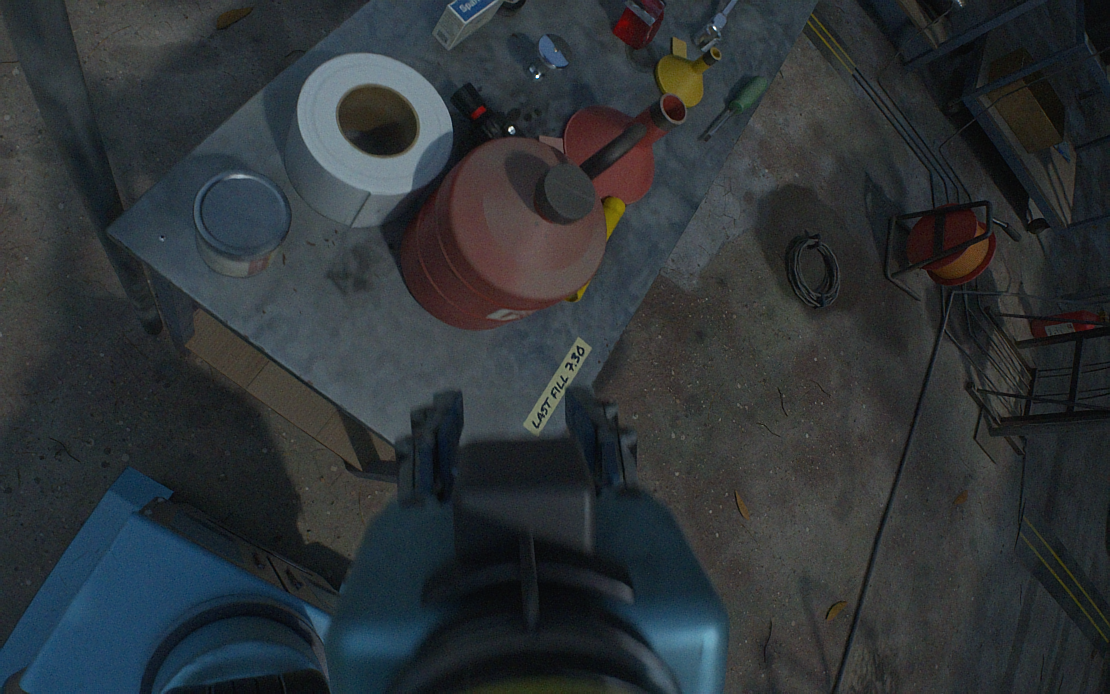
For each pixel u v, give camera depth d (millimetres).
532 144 607
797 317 2103
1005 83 2577
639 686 105
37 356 1109
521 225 560
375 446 1224
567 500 137
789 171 2227
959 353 2561
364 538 161
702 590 133
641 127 591
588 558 135
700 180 956
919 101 2800
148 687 581
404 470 216
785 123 2269
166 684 517
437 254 603
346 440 1201
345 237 684
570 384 783
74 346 1143
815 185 2284
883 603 2068
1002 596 2441
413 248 656
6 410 1068
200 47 1352
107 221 608
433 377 702
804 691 1834
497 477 142
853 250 2322
